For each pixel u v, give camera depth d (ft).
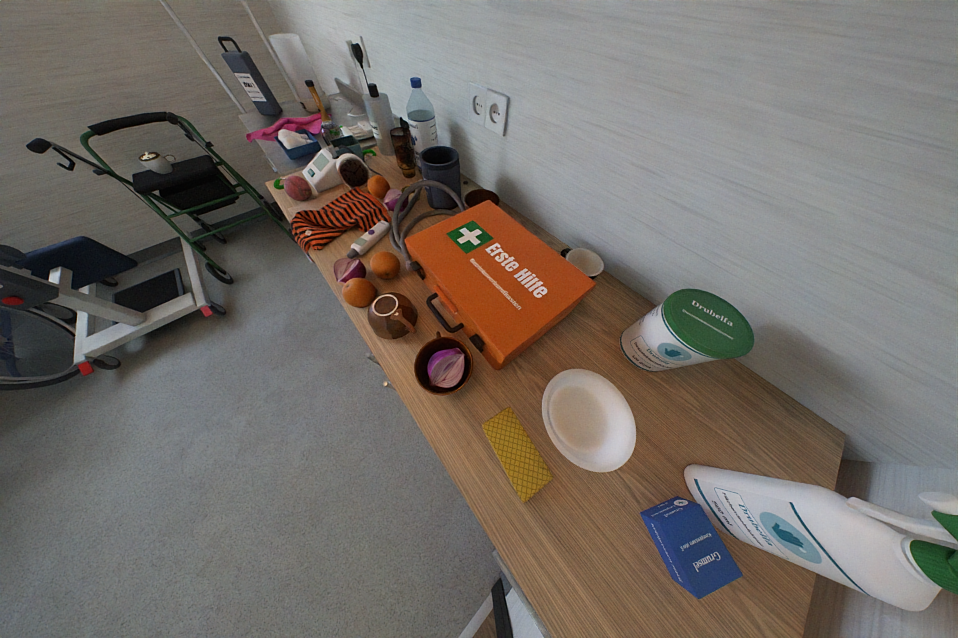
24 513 3.171
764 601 0.947
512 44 1.465
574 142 1.515
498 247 1.481
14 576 2.861
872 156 0.789
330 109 3.599
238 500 3.283
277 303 5.059
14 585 2.822
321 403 3.987
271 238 6.146
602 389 1.290
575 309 1.693
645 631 0.900
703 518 0.985
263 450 3.607
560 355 1.501
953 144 0.686
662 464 1.193
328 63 3.782
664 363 1.272
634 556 1.010
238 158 5.439
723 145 1.031
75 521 3.137
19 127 3.633
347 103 3.743
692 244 1.333
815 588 1.087
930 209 0.765
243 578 2.885
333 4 2.724
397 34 2.196
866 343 1.039
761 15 0.798
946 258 0.791
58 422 3.764
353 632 2.675
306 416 3.874
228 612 2.738
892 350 0.993
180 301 4.403
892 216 0.822
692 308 1.141
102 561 2.942
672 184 1.248
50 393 3.997
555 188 1.824
